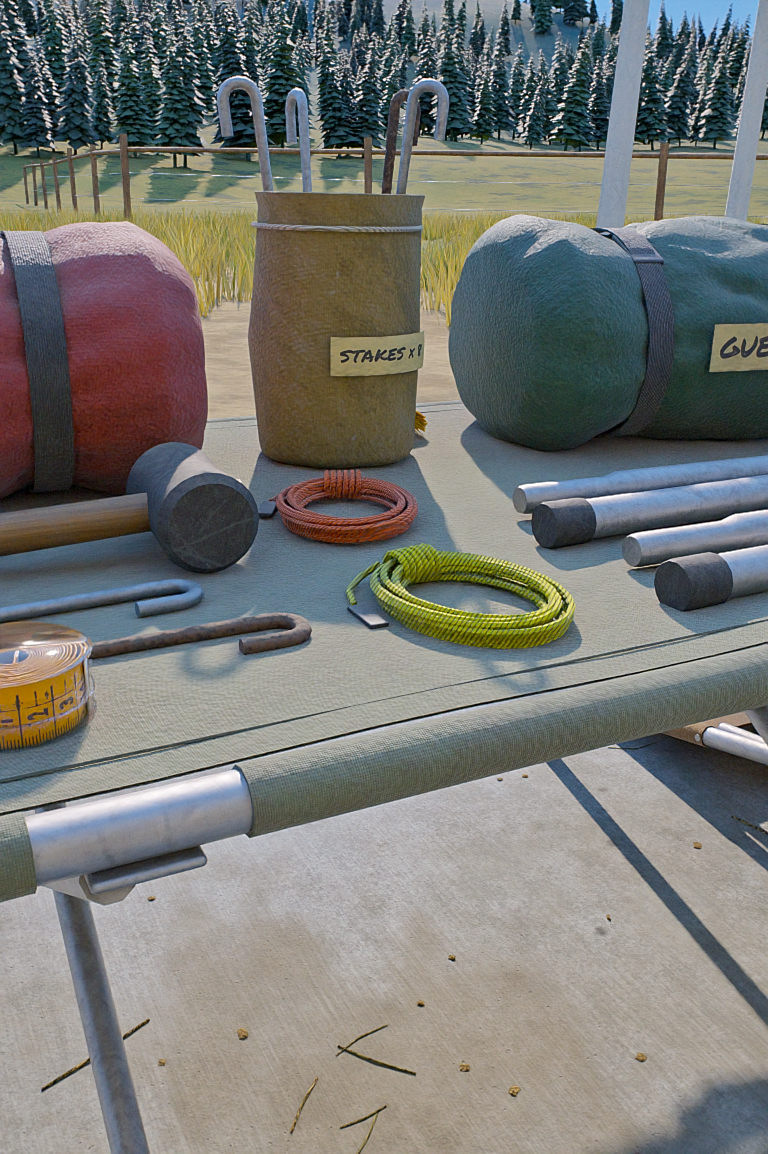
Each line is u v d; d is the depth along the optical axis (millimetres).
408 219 833
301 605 585
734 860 1076
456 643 536
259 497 795
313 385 841
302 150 891
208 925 963
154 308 690
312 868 1047
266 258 833
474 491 827
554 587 582
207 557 621
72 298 684
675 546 649
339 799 414
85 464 727
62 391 680
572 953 938
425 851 1079
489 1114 771
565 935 960
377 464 880
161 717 453
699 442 1012
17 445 683
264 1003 872
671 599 588
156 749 424
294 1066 810
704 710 496
